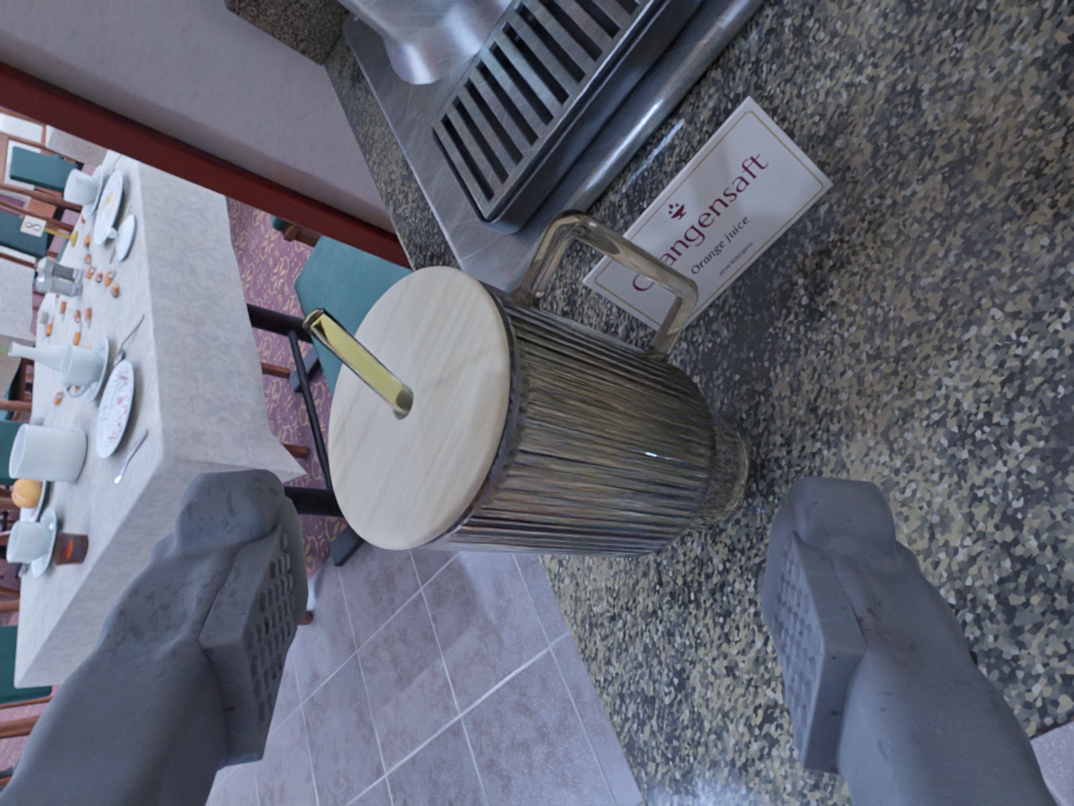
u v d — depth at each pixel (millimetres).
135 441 1208
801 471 225
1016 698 176
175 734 77
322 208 696
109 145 573
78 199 1747
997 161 202
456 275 150
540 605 1466
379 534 151
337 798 1832
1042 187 193
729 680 228
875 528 106
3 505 1966
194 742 81
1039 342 187
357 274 1333
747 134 217
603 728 1299
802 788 207
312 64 600
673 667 243
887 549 106
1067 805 833
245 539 108
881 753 78
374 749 1764
